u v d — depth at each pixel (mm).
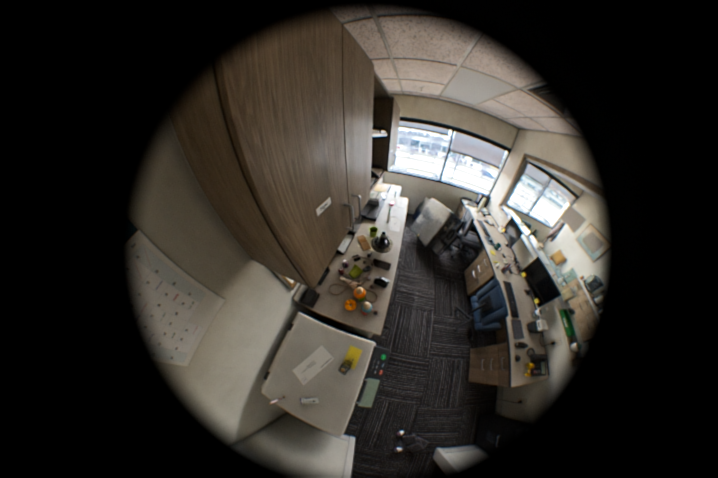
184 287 178
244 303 420
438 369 1098
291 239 244
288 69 82
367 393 490
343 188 409
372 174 923
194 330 188
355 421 725
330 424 316
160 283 107
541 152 724
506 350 648
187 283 189
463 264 2180
